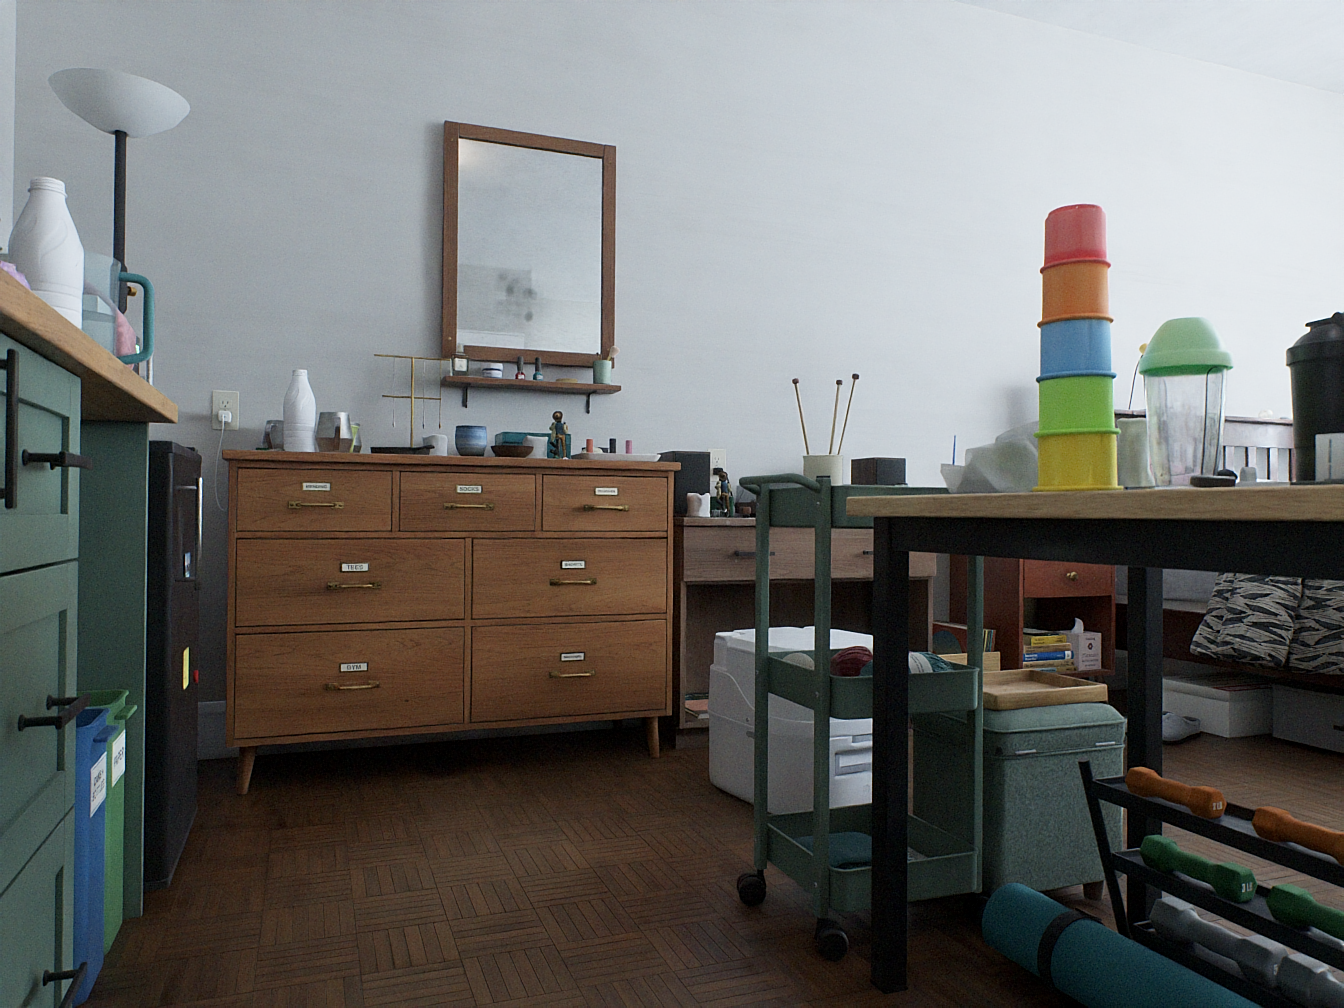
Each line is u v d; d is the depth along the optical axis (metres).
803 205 3.416
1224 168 4.158
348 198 2.864
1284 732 2.958
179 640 1.826
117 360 1.164
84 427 1.625
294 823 2.153
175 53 2.701
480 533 2.539
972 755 1.632
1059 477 1.126
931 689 1.569
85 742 1.358
